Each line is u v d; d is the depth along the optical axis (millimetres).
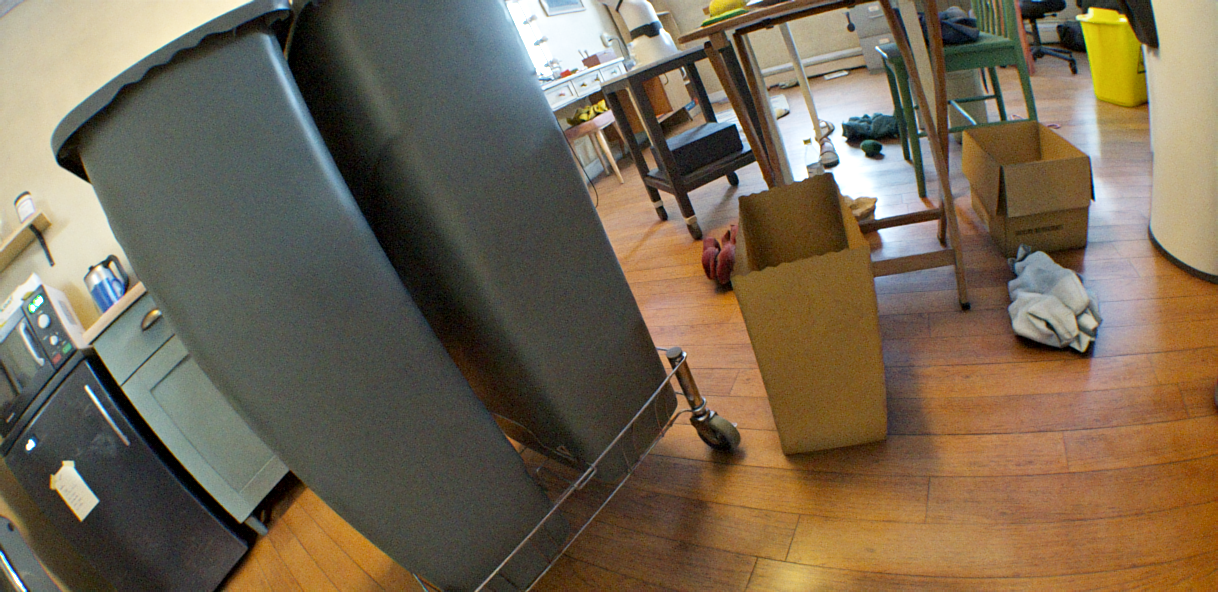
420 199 462
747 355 996
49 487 508
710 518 691
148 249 254
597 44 3509
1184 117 333
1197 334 365
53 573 457
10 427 442
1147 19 312
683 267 1491
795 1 578
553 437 688
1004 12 803
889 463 619
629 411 678
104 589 701
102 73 858
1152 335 451
